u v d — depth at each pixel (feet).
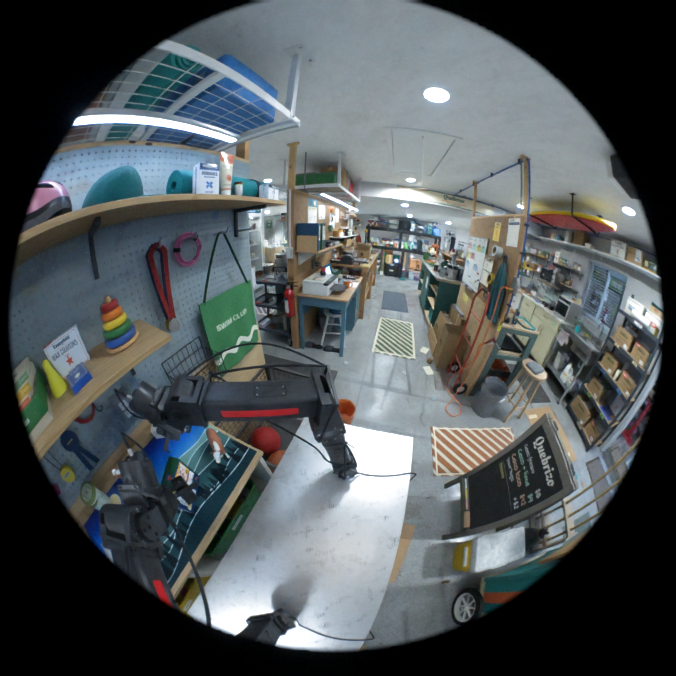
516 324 4.591
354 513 1.292
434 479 3.420
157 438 1.417
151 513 0.264
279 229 22.994
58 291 0.431
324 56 1.042
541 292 8.200
